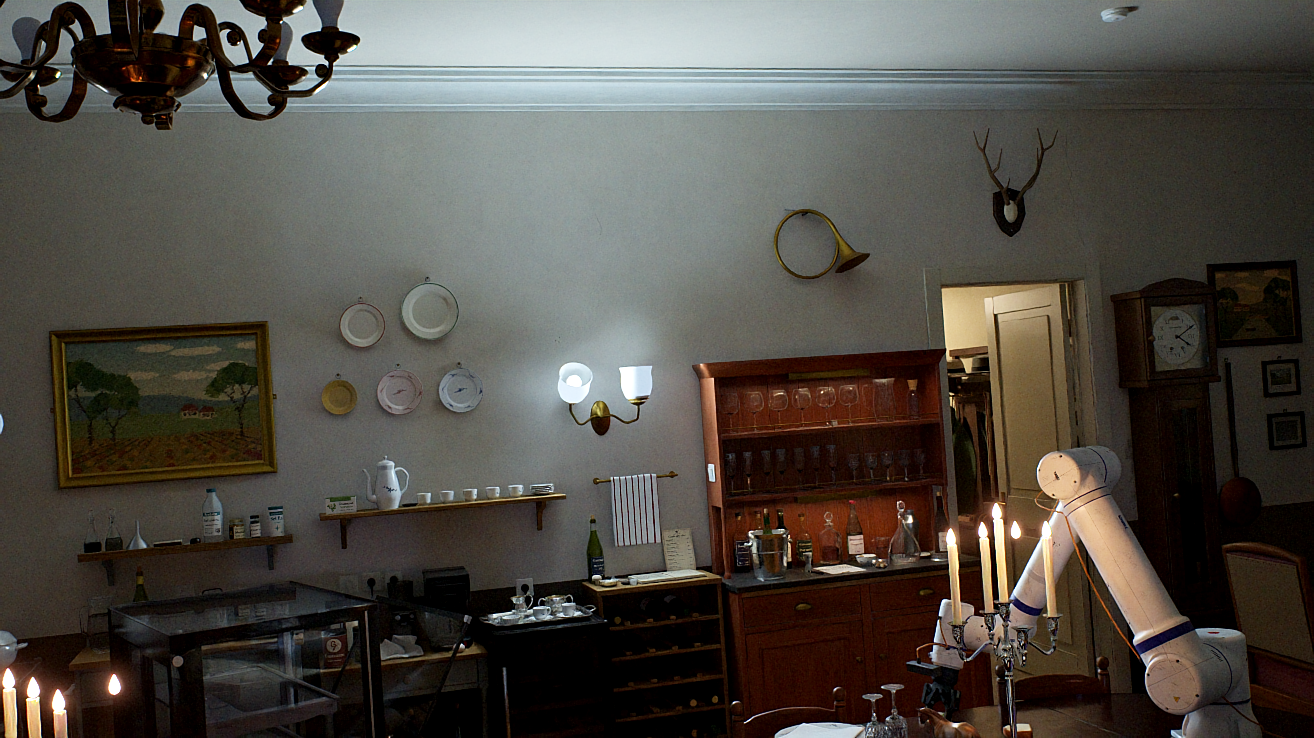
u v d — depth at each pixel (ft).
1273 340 23.761
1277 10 19.311
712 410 20.071
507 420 19.830
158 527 18.380
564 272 20.179
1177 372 22.177
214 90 18.675
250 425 18.758
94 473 18.137
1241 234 23.736
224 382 18.685
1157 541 22.297
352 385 19.154
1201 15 19.302
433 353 19.562
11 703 8.889
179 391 18.510
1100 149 22.979
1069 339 23.235
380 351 19.345
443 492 19.114
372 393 19.286
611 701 18.085
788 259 21.232
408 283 19.504
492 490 19.303
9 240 18.006
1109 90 22.847
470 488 19.628
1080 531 11.524
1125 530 11.359
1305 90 24.022
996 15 18.556
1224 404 23.471
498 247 19.907
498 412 19.797
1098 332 22.743
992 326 25.678
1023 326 24.552
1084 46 20.682
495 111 19.987
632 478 20.107
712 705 19.458
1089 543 11.449
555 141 20.230
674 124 20.786
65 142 18.261
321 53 8.921
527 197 20.068
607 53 19.176
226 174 18.845
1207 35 20.513
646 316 20.517
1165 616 11.034
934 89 21.874
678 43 18.894
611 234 20.416
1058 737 11.925
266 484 18.811
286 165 19.085
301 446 18.970
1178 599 22.081
